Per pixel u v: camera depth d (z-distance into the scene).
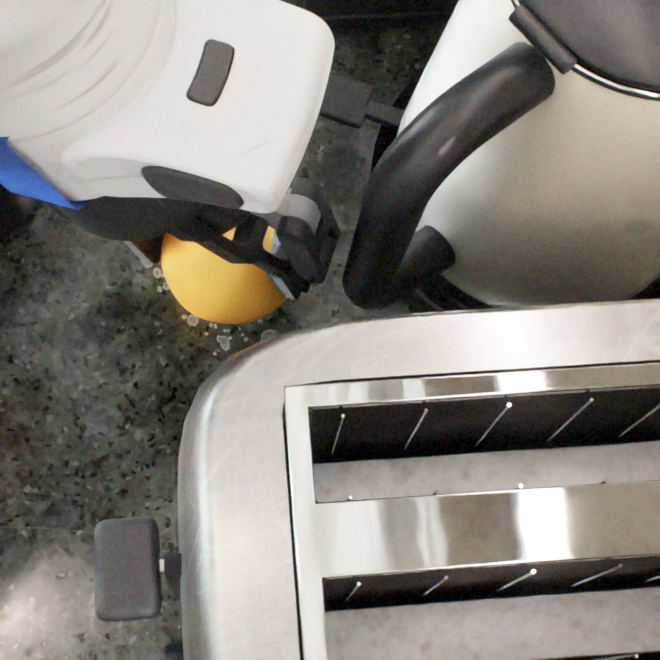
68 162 0.350
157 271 0.593
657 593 0.434
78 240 0.596
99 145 0.345
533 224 0.487
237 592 0.357
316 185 0.447
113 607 0.379
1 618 0.533
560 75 0.409
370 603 0.463
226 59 0.351
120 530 0.388
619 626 0.429
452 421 0.413
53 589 0.538
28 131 0.336
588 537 0.367
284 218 0.444
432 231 0.539
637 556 0.369
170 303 0.588
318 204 0.451
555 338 0.390
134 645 0.532
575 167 0.444
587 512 0.370
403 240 0.442
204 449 0.372
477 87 0.400
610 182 0.448
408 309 0.594
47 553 0.543
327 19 0.631
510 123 0.410
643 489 0.374
